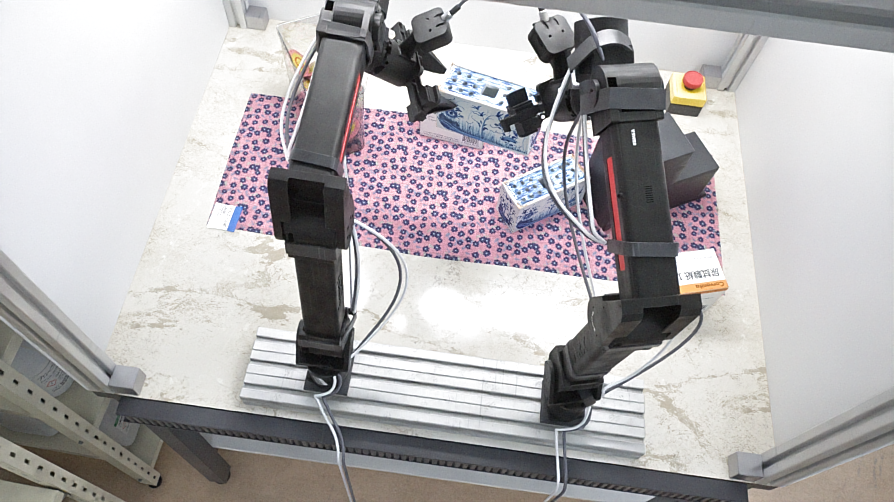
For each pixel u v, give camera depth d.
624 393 1.142
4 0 0.810
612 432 1.110
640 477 1.120
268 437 1.141
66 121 0.968
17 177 0.877
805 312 1.113
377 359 1.149
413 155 1.404
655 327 0.774
